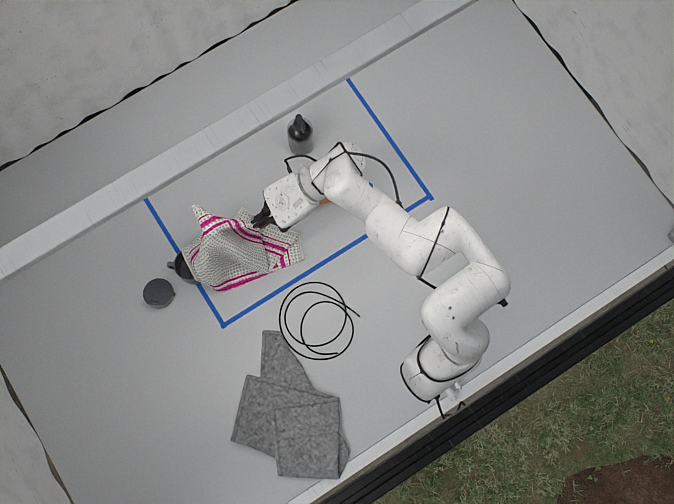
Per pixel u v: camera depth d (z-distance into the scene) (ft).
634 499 8.221
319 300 6.136
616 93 6.182
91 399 5.957
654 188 6.350
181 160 3.010
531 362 2.898
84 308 6.125
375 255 6.222
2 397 5.786
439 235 4.205
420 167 6.398
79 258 6.222
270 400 5.898
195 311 6.117
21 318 6.107
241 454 5.857
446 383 4.692
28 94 5.749
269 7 6.654
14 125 5.991
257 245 6.085
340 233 6.266
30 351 6.046
